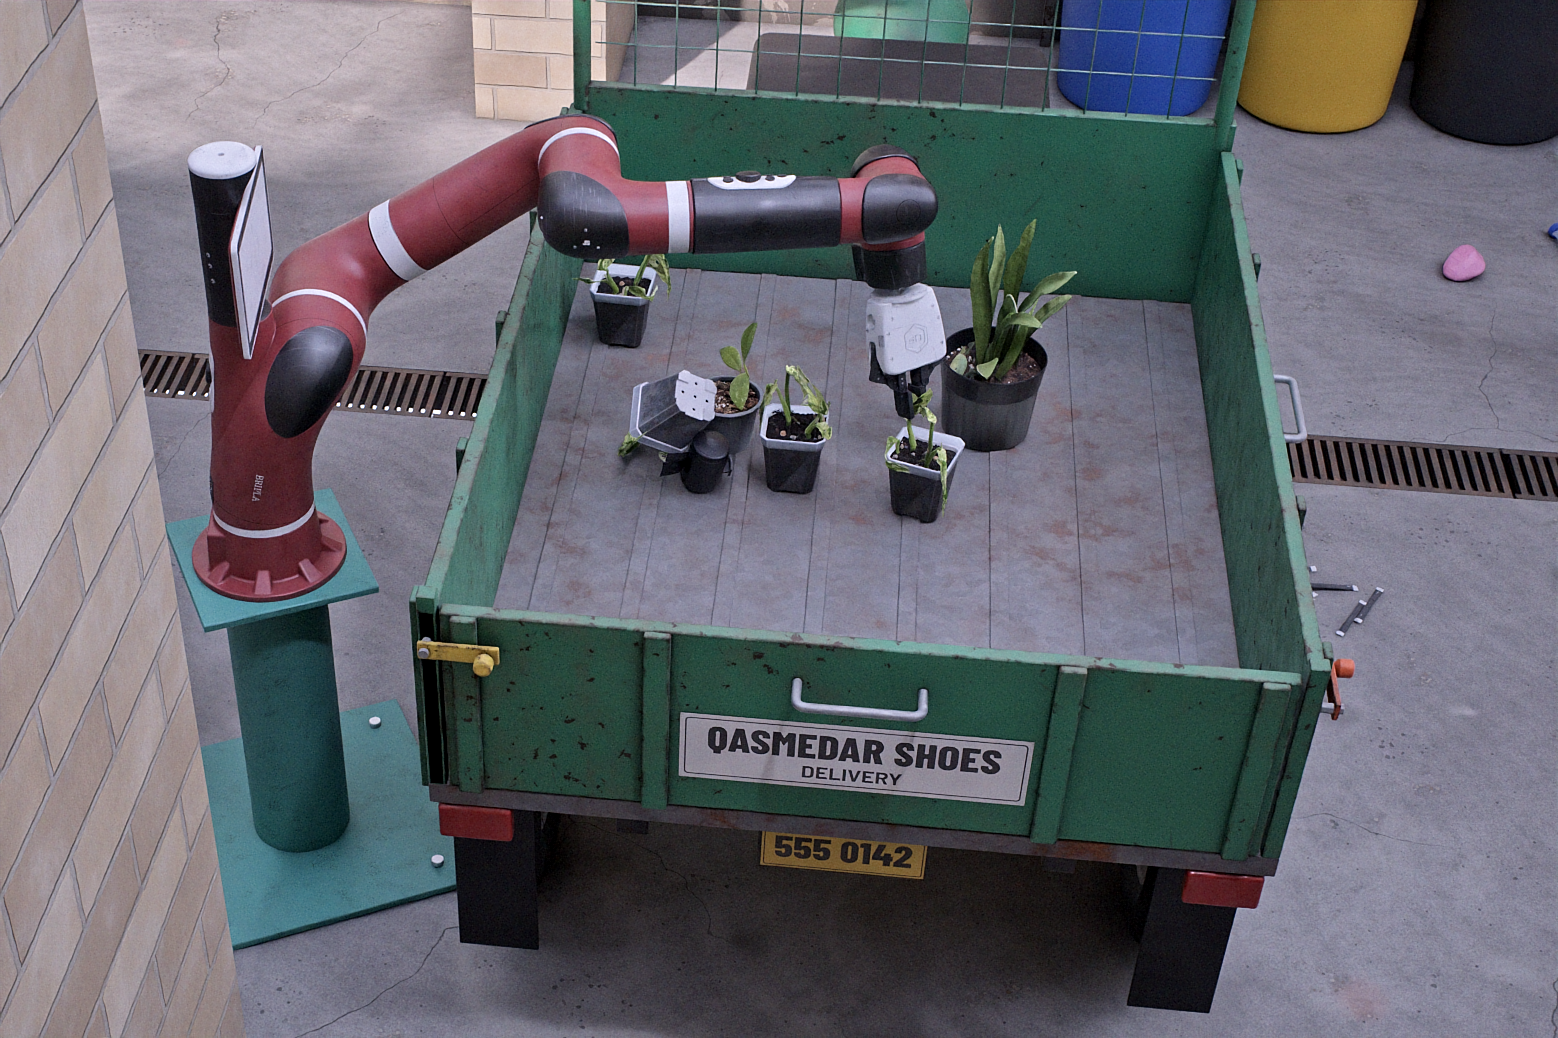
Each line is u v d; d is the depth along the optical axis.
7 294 1.594
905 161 2.870
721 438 3.099
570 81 5.087
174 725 2.097
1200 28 5.050
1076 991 3.178
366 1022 3.120
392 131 5.126
